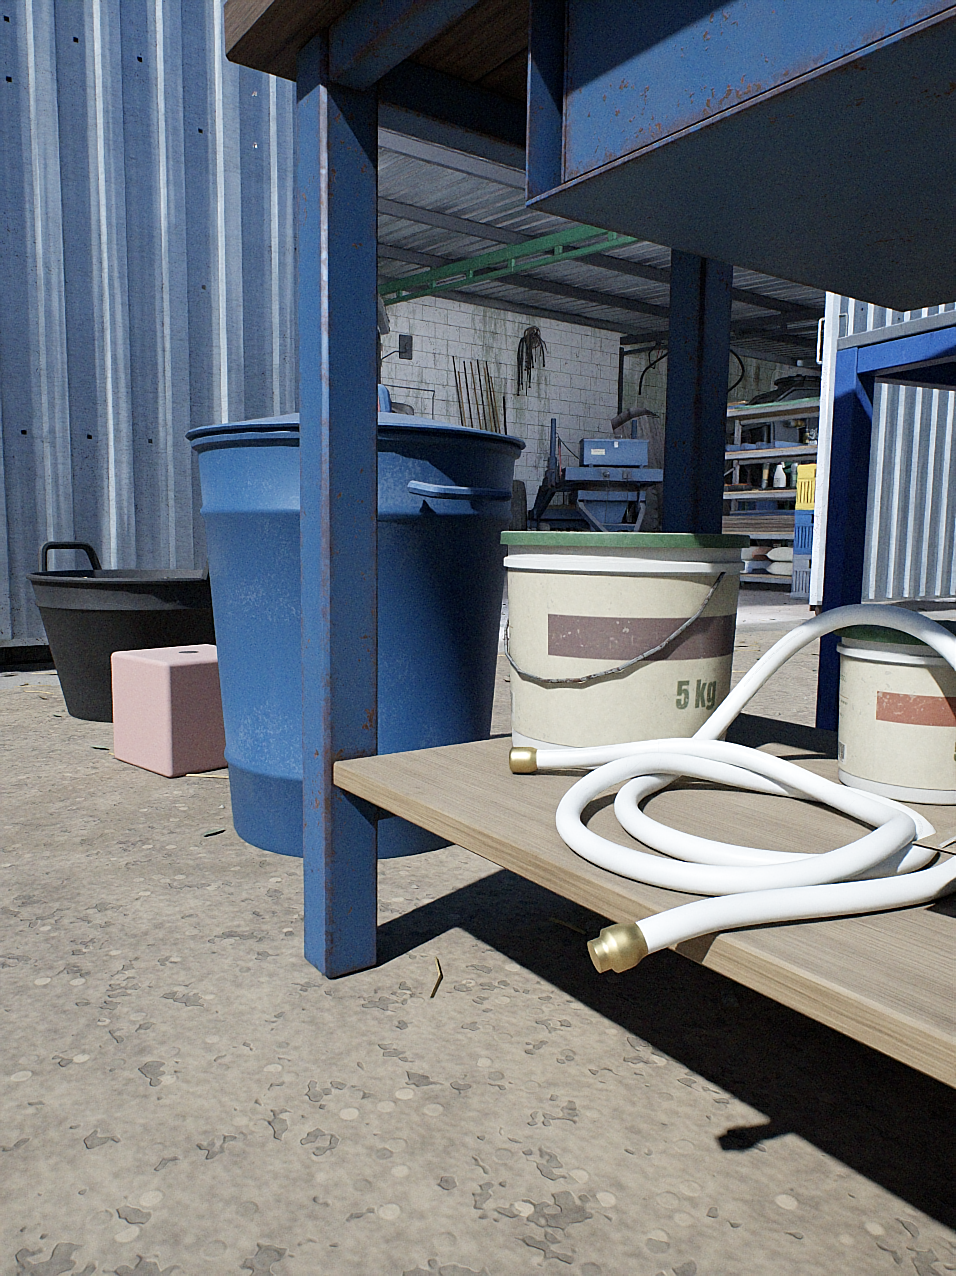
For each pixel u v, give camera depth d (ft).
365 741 2.564
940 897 1.586
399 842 3.567
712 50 1.579
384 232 31.800
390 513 3.302
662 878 1.610
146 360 8.430
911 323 3.497
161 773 4.701
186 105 8.408
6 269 7.708
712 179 1.737
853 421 3.774
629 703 2.390
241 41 2.385
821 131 1.527
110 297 8.126
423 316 40.362
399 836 3.563
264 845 3.629
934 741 2.143
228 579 3.518
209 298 8.704
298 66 2.400
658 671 2.382
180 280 8.458
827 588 3.926
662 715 2.403
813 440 22.356
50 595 5.854
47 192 7.757
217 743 4.838
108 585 5.710
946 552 16.758
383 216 29.908
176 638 5.938
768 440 34.460
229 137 8.583
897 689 2.163
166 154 8.276
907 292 2.502
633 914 1.595
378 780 2.319
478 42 2.363
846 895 1.497
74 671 5.974
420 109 2.484
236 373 8.846
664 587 2.349
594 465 29.388
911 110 1.448
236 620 3.522
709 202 1.856
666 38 1.659
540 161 1.901
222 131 8.544
